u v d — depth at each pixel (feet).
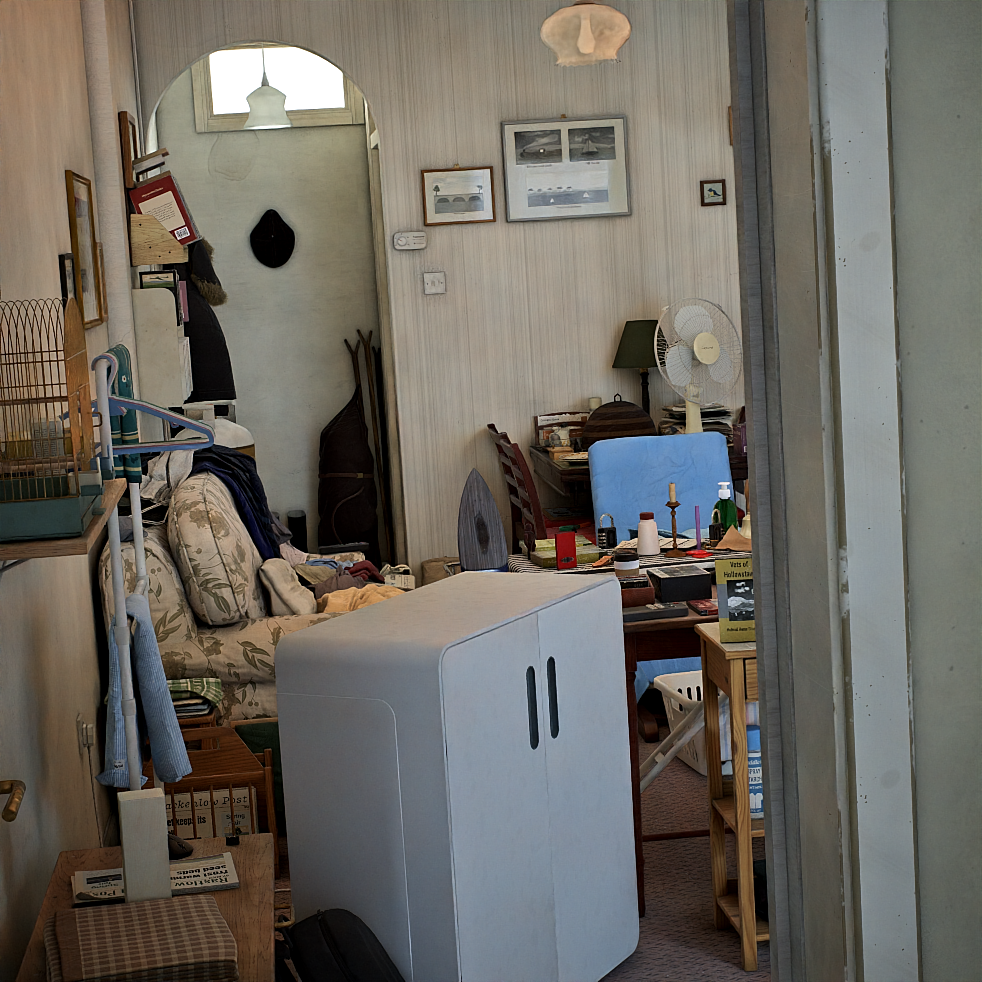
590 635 14.529
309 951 11.990
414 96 27.521
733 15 5.365
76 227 19.344
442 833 12.802
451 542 28.286
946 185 4.937
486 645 13.182
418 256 27.775
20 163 15.787
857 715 5.021
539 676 13.839
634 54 27.776
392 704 12.845
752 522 5.580
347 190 32.173
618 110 27.841
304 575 21.728
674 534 17.547
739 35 5.359
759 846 17.738
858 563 4.976
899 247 4.942
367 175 32.180
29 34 17.100
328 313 32.365
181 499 19.138
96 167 22.672
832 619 5.034
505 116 27.684
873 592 4.989
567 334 28.124
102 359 13.237
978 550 5.053
